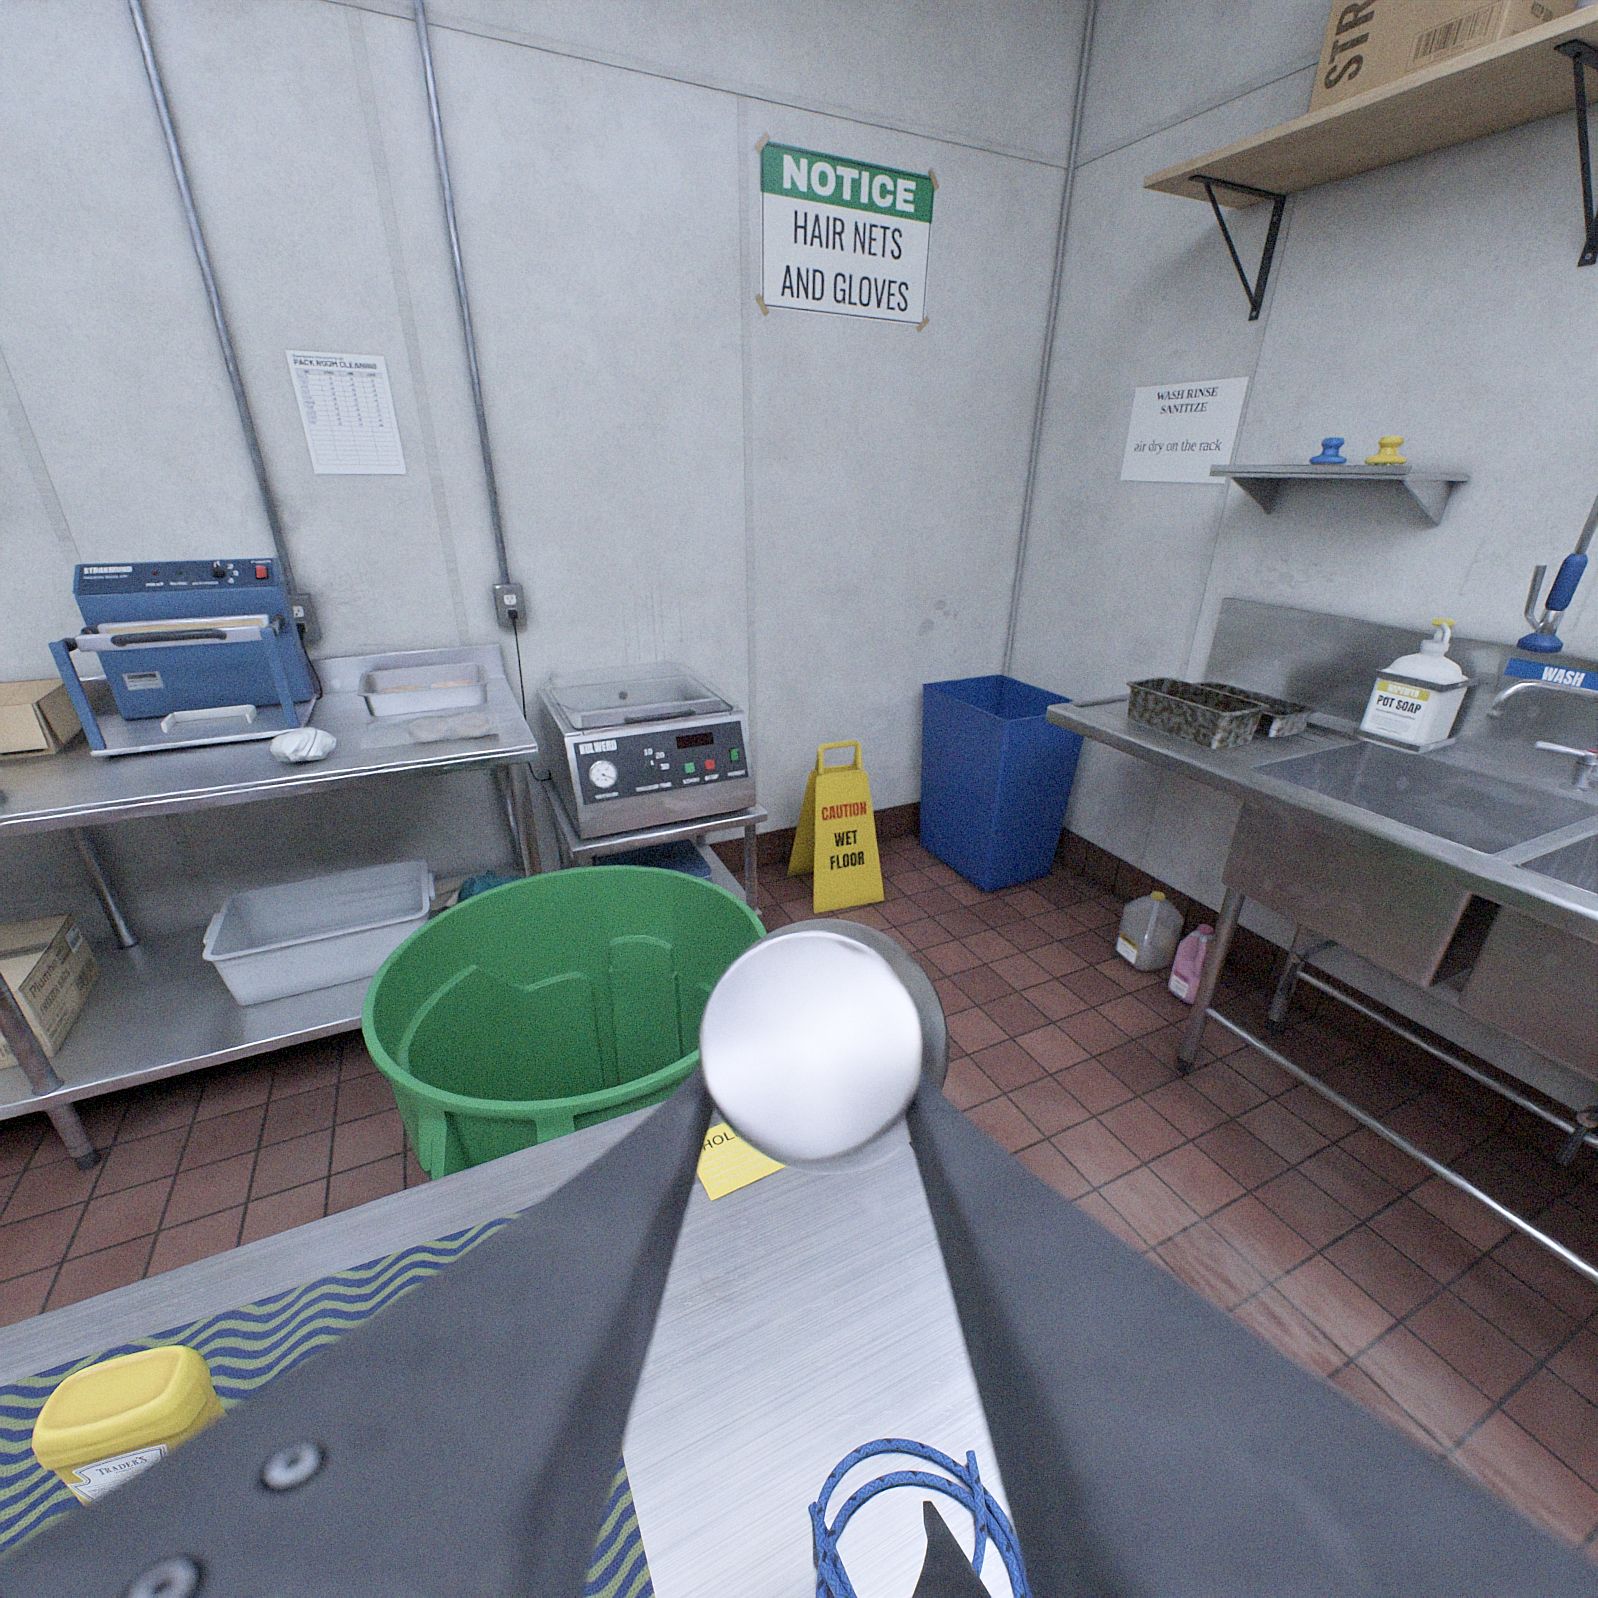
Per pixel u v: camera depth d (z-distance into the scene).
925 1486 0.493
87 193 1.603
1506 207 1.588
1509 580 1.691
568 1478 0.060
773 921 2.708
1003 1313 0.075
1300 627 2.092
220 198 1.691
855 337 2.426
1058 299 2.664
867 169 2.250
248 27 1.612
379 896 2.242
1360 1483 0.054
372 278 1.856
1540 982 1.286
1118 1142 1.837
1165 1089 1.995
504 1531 0.051
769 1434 0.518
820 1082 0.130
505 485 2.154
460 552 2.169
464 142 1.834
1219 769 1.683
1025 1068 2.059
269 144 1.692
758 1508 0.481
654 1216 0.094
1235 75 2.017
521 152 1.888
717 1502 0.484
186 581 1.784
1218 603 2.324
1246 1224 1.641
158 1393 0.409
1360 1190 1.722
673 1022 1.588
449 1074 1.343
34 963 1.729
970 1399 0.539
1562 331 1.546
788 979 0.136
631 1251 0.085
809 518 2.594
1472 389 1.690
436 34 1.741
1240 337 2.125
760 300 2.259
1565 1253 1.348
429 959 1.293
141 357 1.733
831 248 2.291
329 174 1.753
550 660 2.396
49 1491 0.484
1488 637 1.742
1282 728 1.904
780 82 2.071
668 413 2.269
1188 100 2.139
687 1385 0.545
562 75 1.866
